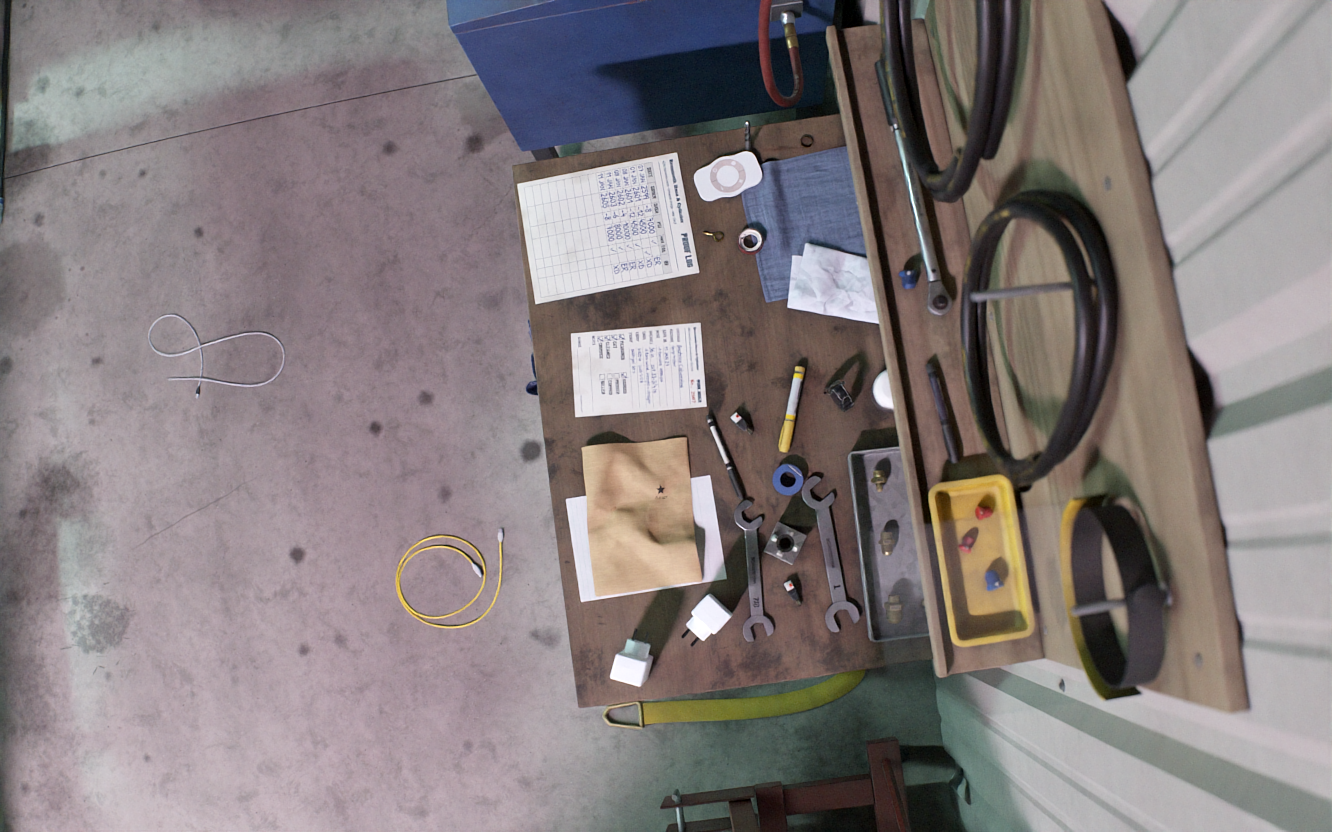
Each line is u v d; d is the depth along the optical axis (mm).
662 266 1872
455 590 2730
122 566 2803
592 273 1879
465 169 2877
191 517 2806
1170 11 830
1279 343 747
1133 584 925
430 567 2742
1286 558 736
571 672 2682
